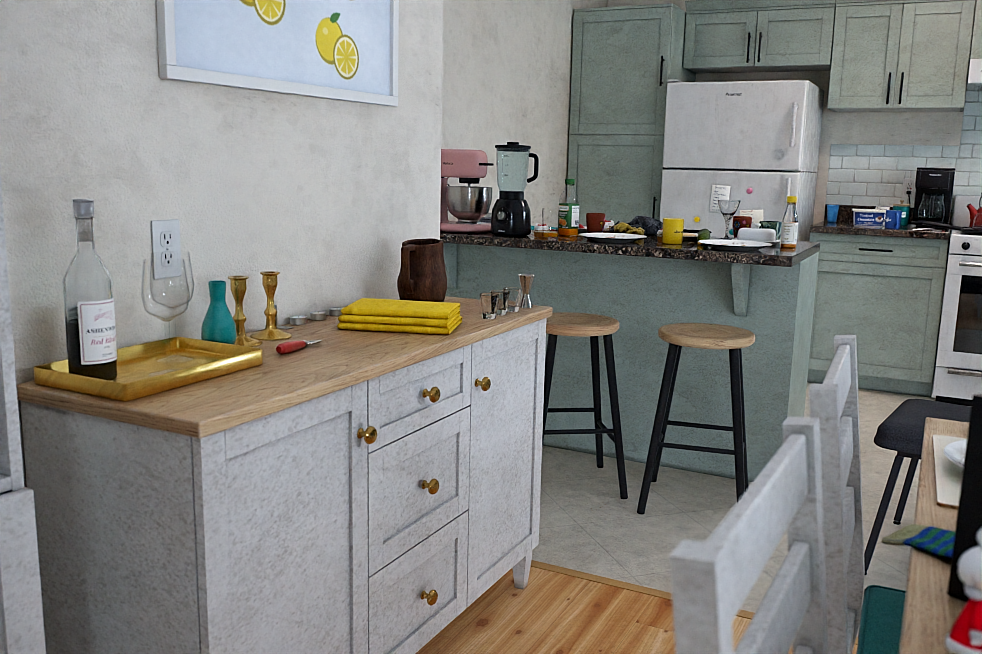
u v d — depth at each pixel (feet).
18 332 4.885
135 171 5.477
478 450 7.031
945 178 15.796
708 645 2.136
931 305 15.483
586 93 17.722
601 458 11.797
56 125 4.961
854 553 5.158
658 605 8.149
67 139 5.032
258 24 6.238
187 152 5.833
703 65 17.480
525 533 8.127
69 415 4.727
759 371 11.176
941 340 15.281
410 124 8.173
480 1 14.282
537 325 7.816
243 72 6.157
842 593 3.907
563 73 17.529
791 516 3.010
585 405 12.333
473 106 14.434
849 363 4.925
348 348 6.000
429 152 8.518
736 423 9.914
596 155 17.824
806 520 3.309
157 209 5.661
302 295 7.042
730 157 16.109
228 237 6.249
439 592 6.746
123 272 5.475
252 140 6.361
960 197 16.520
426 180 8.522
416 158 8.323
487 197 12.403
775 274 10.908
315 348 5.975
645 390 11.901
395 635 6.224
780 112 15.604
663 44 16.863
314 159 7.000
